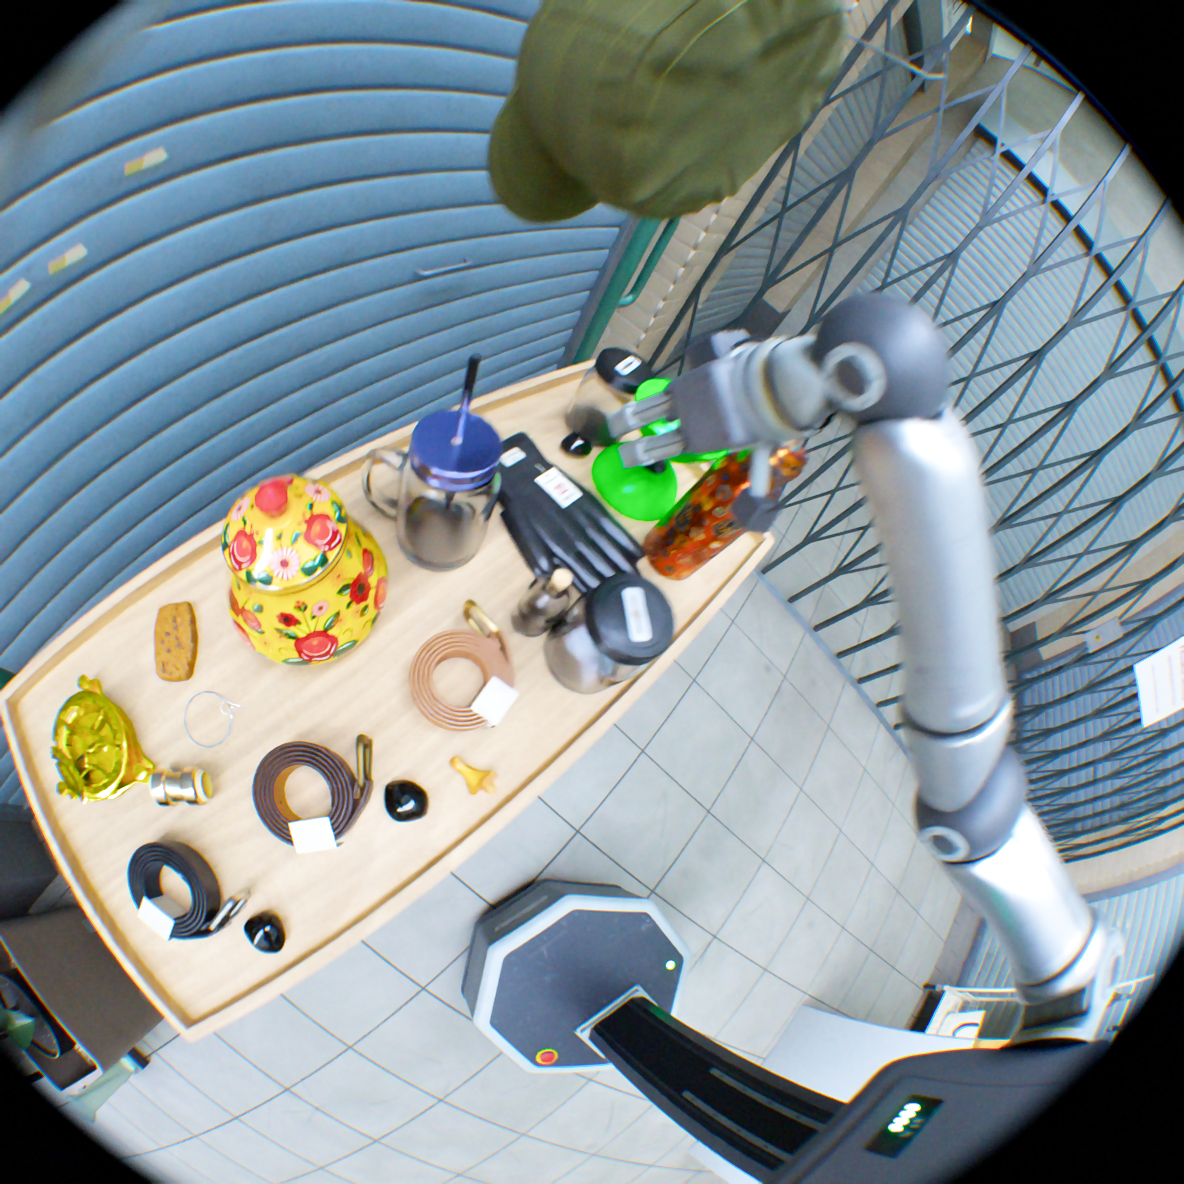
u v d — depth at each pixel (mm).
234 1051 467
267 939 224
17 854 361
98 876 190
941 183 1269
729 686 1420
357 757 302
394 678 377
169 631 307
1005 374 1779
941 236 1542
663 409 300
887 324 132
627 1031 563
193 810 264
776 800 1287
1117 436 438
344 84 256
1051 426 611
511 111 151
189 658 307
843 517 1280
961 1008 864
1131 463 1141
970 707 171
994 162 302
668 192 181
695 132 137
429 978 785
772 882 1149
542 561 445
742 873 1140
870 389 150
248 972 214
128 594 296
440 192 534
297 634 294
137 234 238
